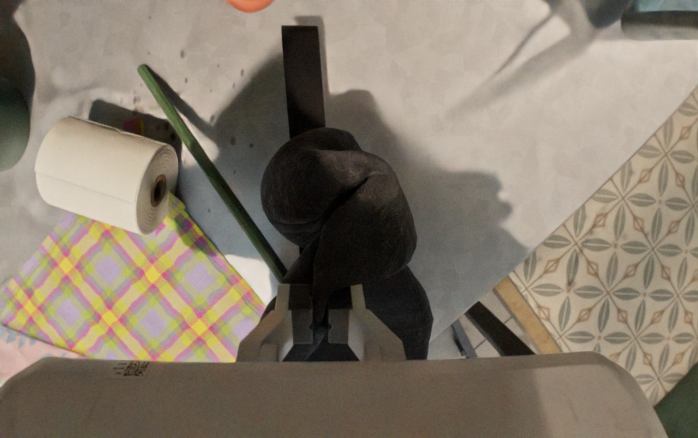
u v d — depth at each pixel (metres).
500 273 0.260
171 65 0.246
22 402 0.101
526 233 0.256
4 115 0.224
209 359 0.272
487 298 1.147
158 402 0.104
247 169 0.254
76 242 0.262
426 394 0.107
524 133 0.247
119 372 0.112
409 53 0.242
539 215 0.254
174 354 0.272
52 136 0.204
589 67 0.239
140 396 0.106
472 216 0.255
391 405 0.104
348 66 0.244
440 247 0.258
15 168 0.257
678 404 1.115
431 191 0.253
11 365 0.276
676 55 0.236
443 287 0.262
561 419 0.098
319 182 0.154
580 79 0.241
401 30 0.240
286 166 0.165
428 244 0.258
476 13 0.237
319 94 0.185
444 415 0.101
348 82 0.245
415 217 0.256
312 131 0.180
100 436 0.095
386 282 0.175
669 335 1.152
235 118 0.250
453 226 0.256
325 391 0.108
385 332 0.137
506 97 0.244
